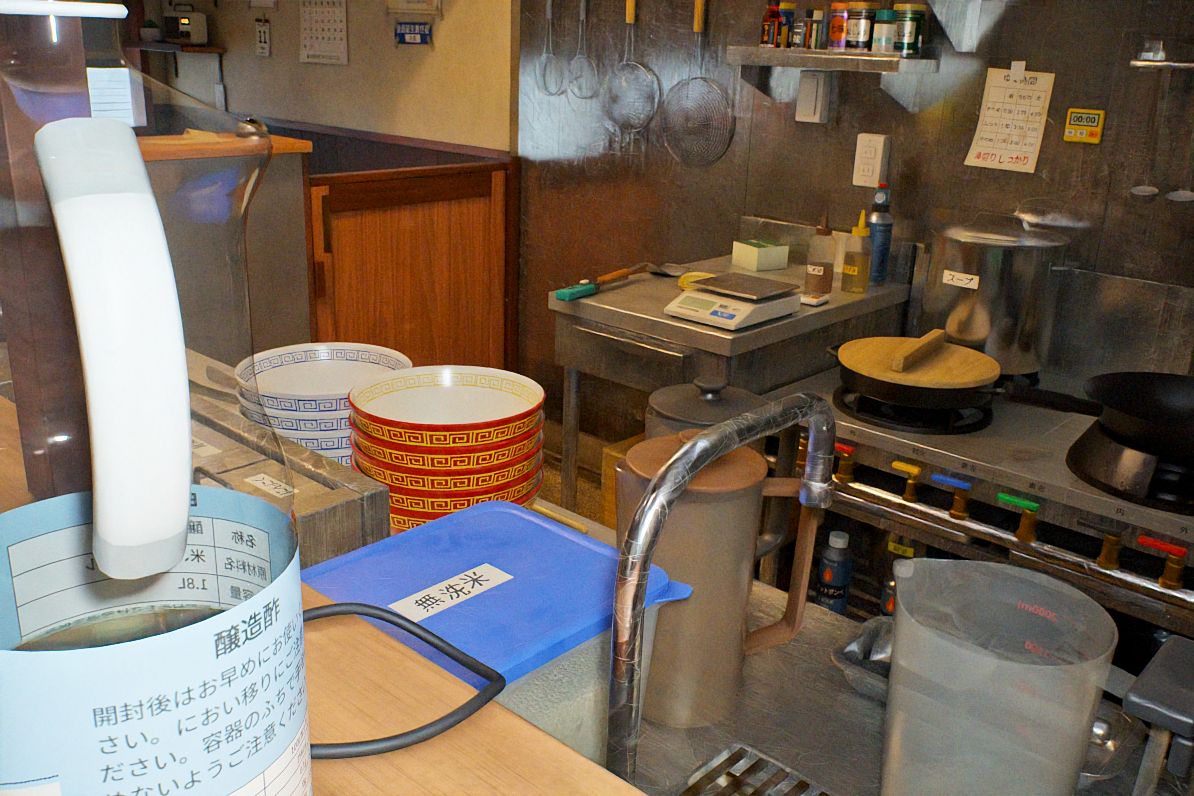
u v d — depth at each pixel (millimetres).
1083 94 2258
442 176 3233
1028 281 2153
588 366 2351
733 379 2115
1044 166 2342
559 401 3548
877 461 2015
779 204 2816
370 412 1143
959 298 2204
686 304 2187
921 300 2570
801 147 2736
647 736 871
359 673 505
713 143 2916
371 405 1149
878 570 2487
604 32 3089
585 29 3134
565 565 791
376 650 524
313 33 4016
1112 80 2214
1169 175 2180
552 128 3307
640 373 2251
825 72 2614
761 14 2733
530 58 3307
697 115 2876
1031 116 2336
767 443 2221
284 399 1177
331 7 3915
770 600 1092
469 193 3328
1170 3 2114
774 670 970
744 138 2846
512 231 3477
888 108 2556
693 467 499
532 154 3389
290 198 2860
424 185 3190
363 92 3902
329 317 3051
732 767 812
